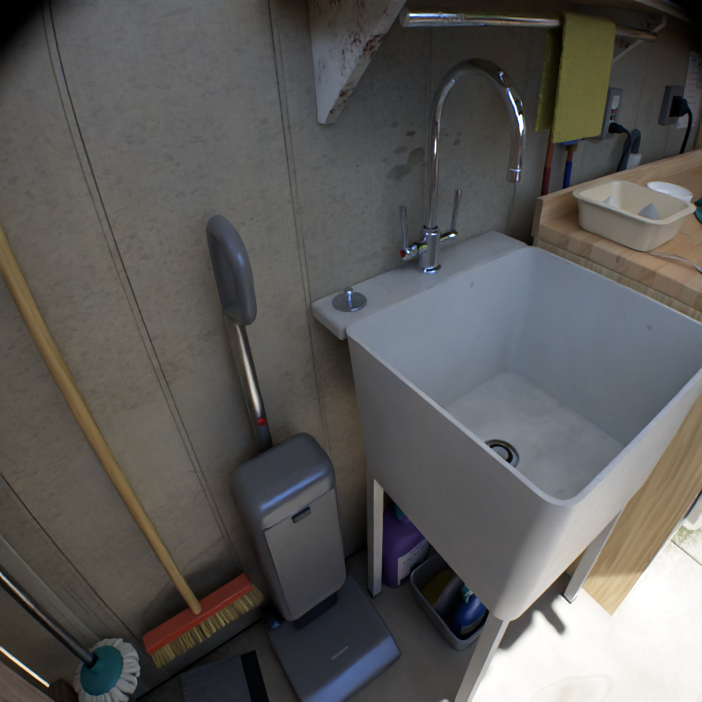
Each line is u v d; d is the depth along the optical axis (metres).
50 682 0.870
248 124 0.613
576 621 1.209
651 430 0.542
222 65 0.552
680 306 0.757
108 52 0.467
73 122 0.483
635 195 0.943
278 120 0.636
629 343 0.840
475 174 0.931
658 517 0.960
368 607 1.209
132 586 0.911
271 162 0.662
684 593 1.227
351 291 0.796
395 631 1.233
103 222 0.562
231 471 0.926
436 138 0.742
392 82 0.711
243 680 1.148
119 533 0.825
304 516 0.840
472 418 1.022
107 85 0.485
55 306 0.574
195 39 0.517
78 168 0.512
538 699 1.070
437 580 1.310
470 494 0.610
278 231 0.727
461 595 1.233
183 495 0.879
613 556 1.126
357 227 0.818
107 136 0.515
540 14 0.567
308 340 0.879
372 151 0.757
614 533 1.096
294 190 0.708
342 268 0.843
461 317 0.937
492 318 1.007
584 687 1.077
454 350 0.974
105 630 0.924
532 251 0.962
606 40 0.657
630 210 0.963
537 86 0.908
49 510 0.710
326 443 1.070
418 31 0.688
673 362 0.773
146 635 0.942
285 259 0.761
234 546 1.050
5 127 0.438
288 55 0.595
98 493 0.756
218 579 1.075
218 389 0.808
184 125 0.564
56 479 0.693
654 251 0.836
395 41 0.676
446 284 0.863
